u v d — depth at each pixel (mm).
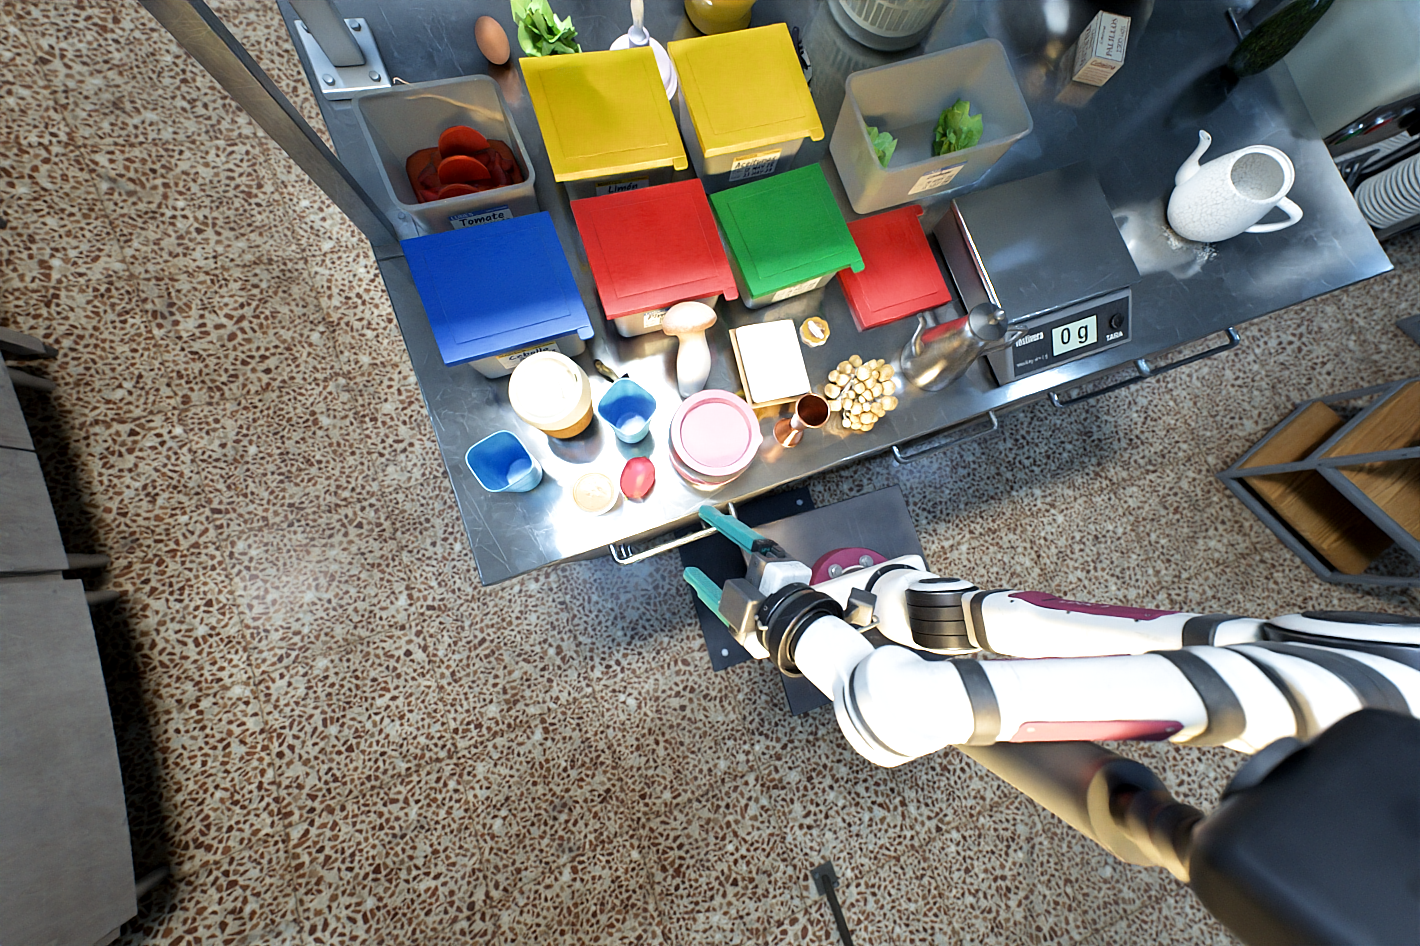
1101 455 1813
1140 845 263
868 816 1493
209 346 1450
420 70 711
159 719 1299
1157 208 858
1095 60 846
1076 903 1541
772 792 1465
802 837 1457
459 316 558
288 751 1319
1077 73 866
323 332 1498
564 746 1405
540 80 621
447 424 638
